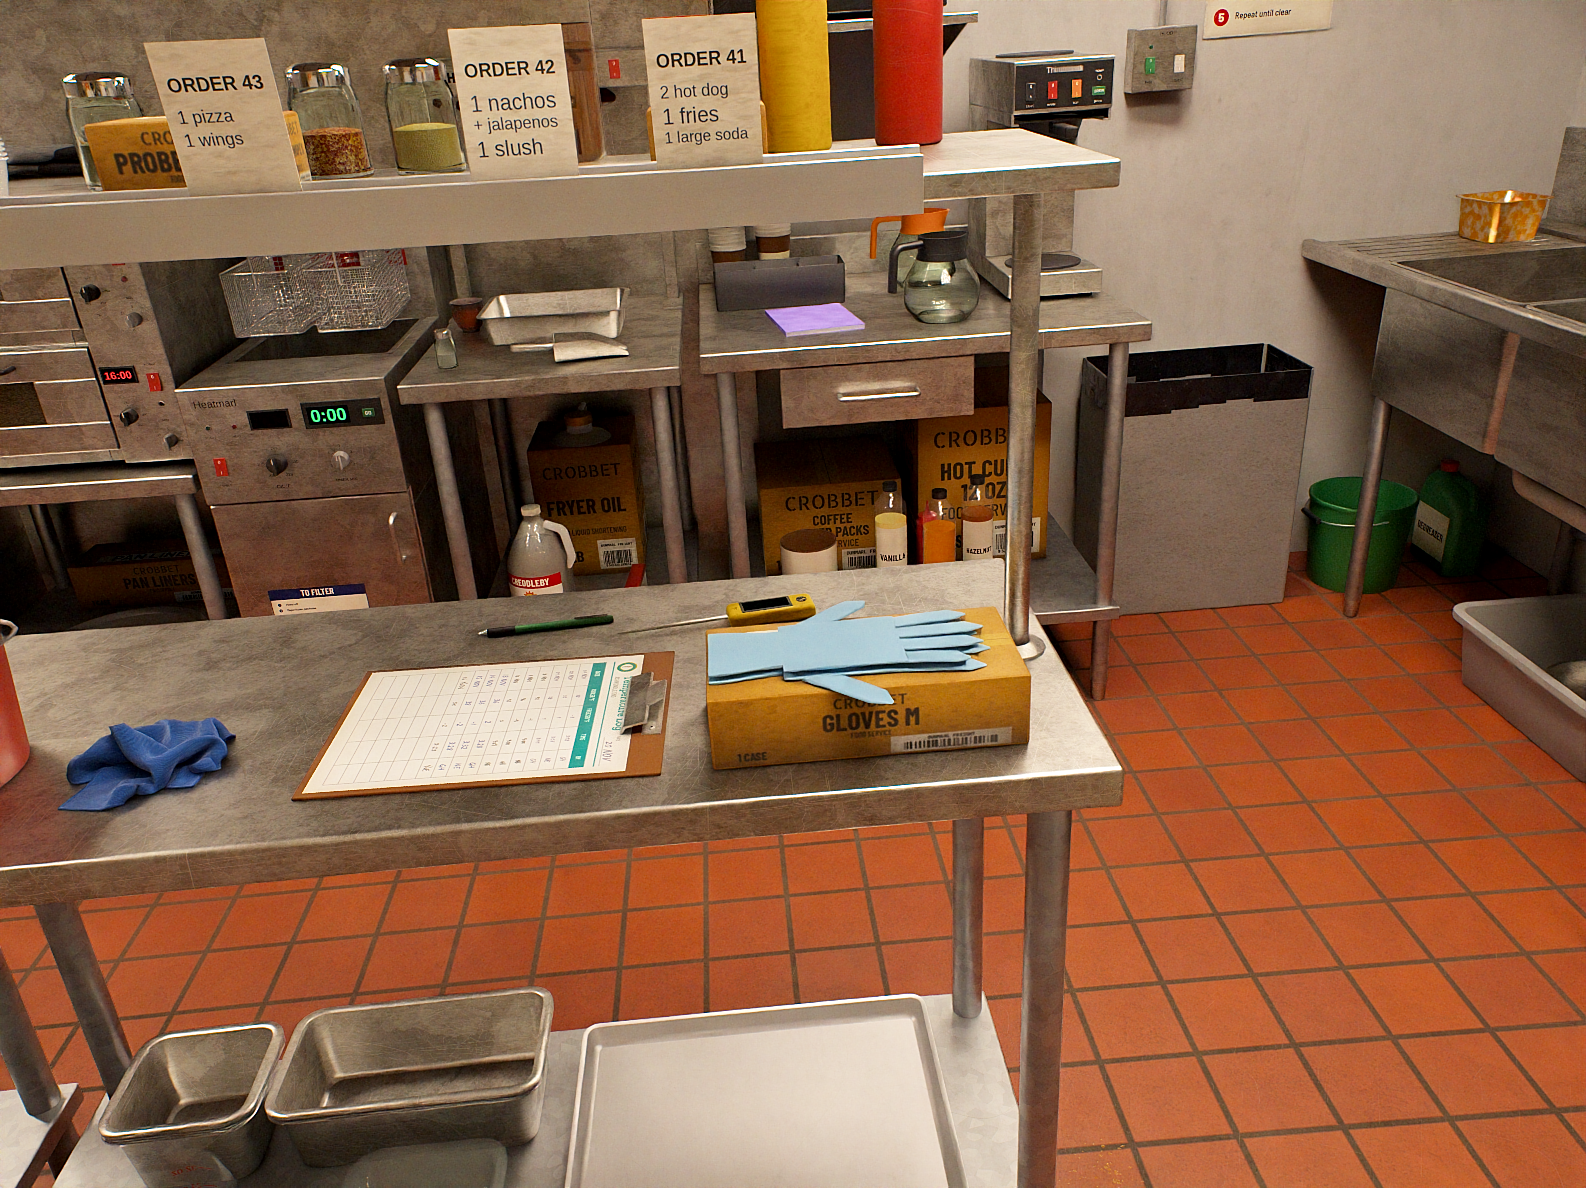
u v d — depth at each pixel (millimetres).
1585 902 2162
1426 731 2673
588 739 1106
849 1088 1522
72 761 1092
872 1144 1446
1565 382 2274
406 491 2506
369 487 2482
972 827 1514
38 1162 1548
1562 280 2877
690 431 3266
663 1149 1456
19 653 1345
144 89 2835
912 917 2209
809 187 857
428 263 2844
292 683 1245
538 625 1319
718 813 1013
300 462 2450
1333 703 2797
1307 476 3469
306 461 2450
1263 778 2544
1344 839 2349
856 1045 1585
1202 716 2775
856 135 2996
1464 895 2191
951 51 2933
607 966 2138
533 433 3239
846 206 864
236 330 2584
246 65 805
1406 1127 1757
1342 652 3010
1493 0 2977
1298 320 3275
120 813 1048
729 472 2555
